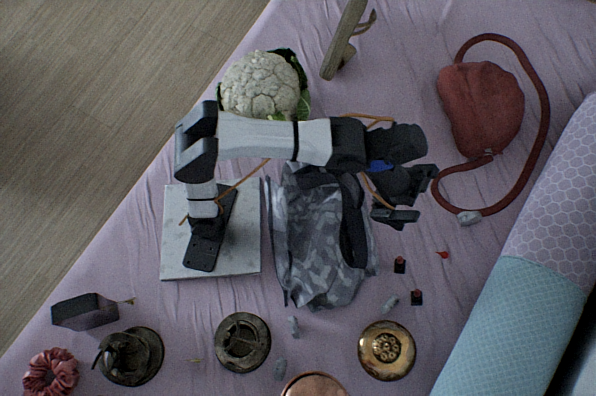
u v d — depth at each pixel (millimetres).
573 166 1146
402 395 1173
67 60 2283
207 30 2245
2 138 2198
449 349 1190
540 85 1359
